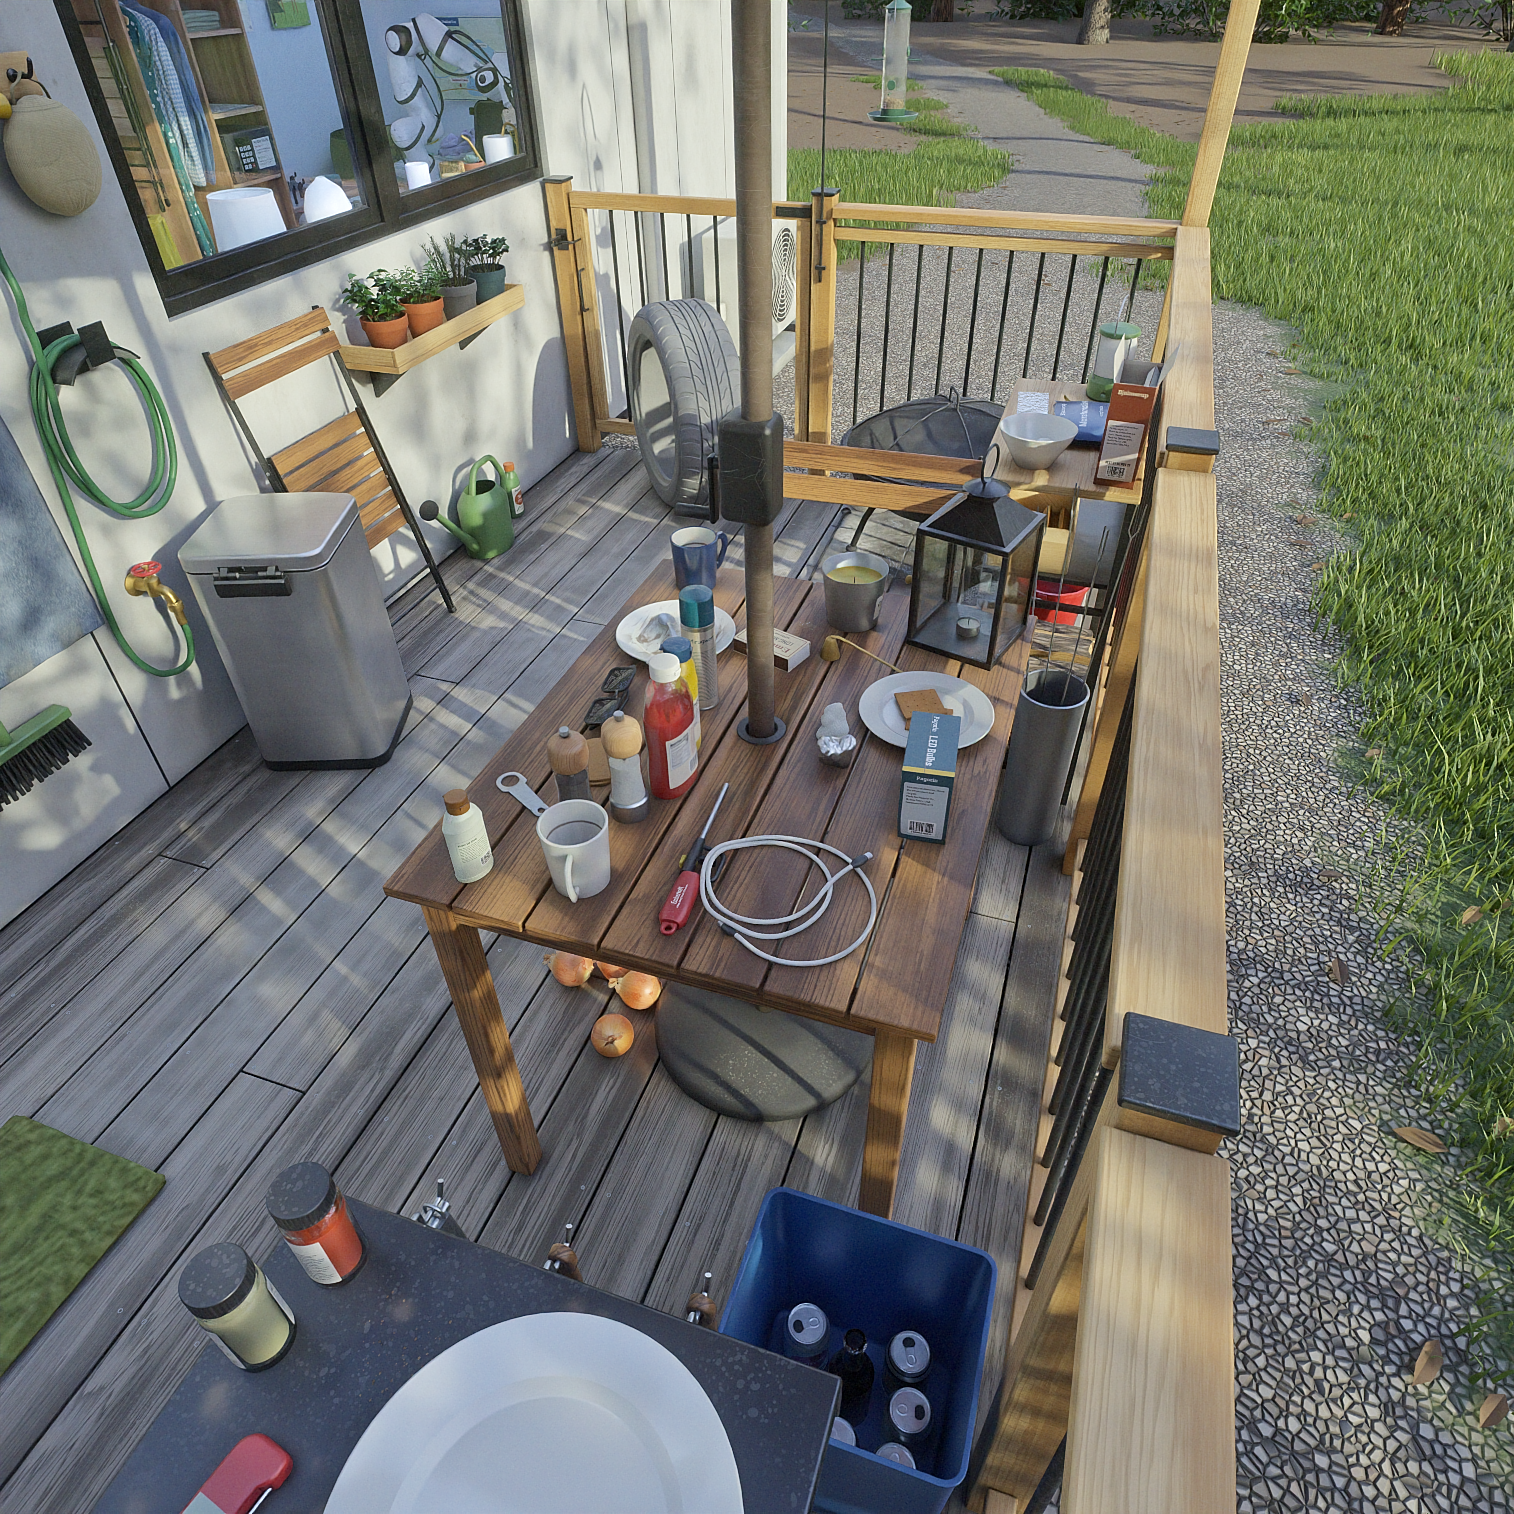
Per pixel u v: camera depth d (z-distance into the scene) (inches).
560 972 77.84
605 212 157.57
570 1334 27.27
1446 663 113.87
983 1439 50.06
